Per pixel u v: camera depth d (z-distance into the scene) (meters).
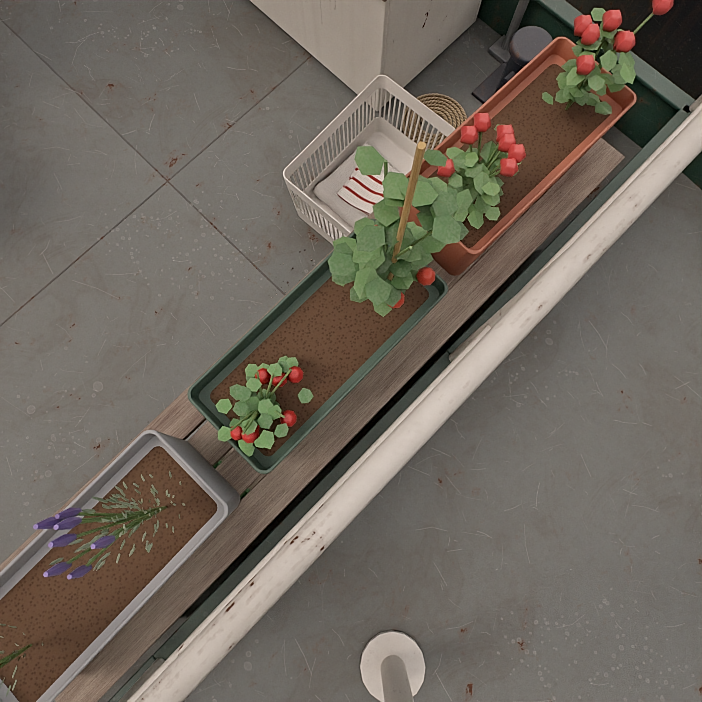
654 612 1.355
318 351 0.857
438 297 0.866
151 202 1.590
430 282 0.710
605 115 0.943
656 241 1.561
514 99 0.950
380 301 0.593
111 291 1.533
